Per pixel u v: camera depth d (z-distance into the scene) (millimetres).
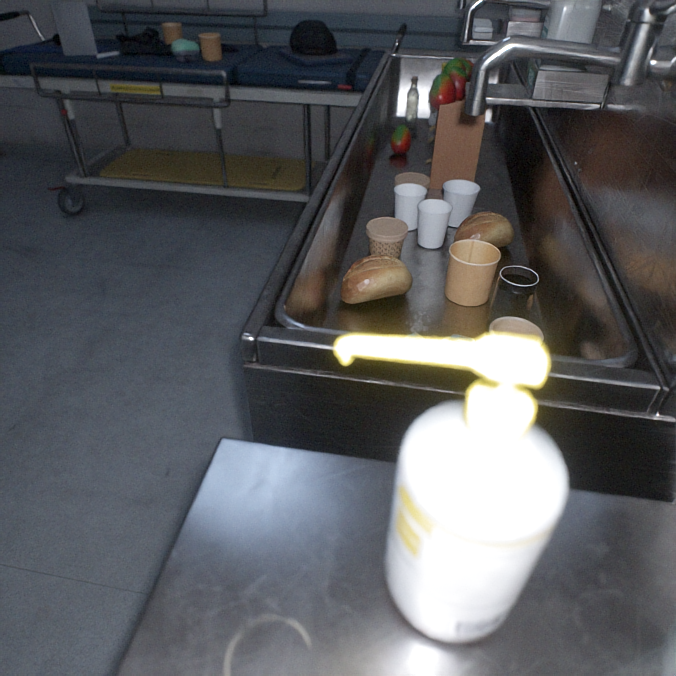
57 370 1866
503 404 257
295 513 425
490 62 633
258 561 393
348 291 985
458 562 283
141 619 360
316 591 376
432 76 1885
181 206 2937
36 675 1111
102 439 1621
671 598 373
